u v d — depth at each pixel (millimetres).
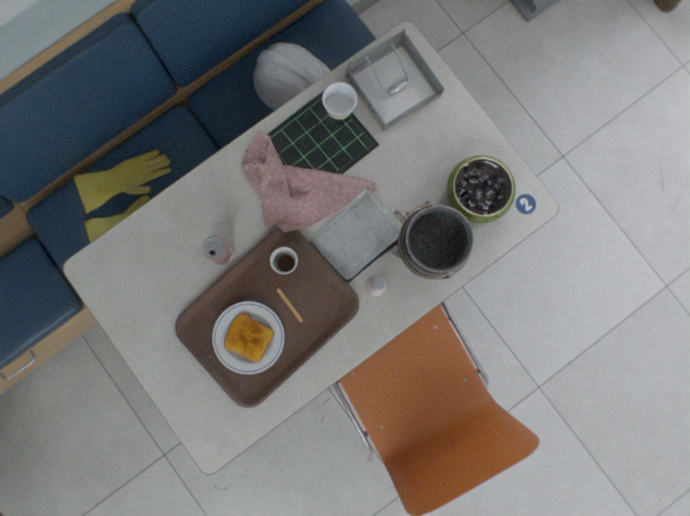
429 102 1624
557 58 2421
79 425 2261
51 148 1725
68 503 2228
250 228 1595
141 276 1581
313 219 1590
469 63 2419
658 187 2358
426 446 1762
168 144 1916
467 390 1834
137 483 2236
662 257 2327
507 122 2390
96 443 2253
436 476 1582
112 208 1894
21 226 1940
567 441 2248
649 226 2341
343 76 1642
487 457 1542
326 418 2261
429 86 1632
